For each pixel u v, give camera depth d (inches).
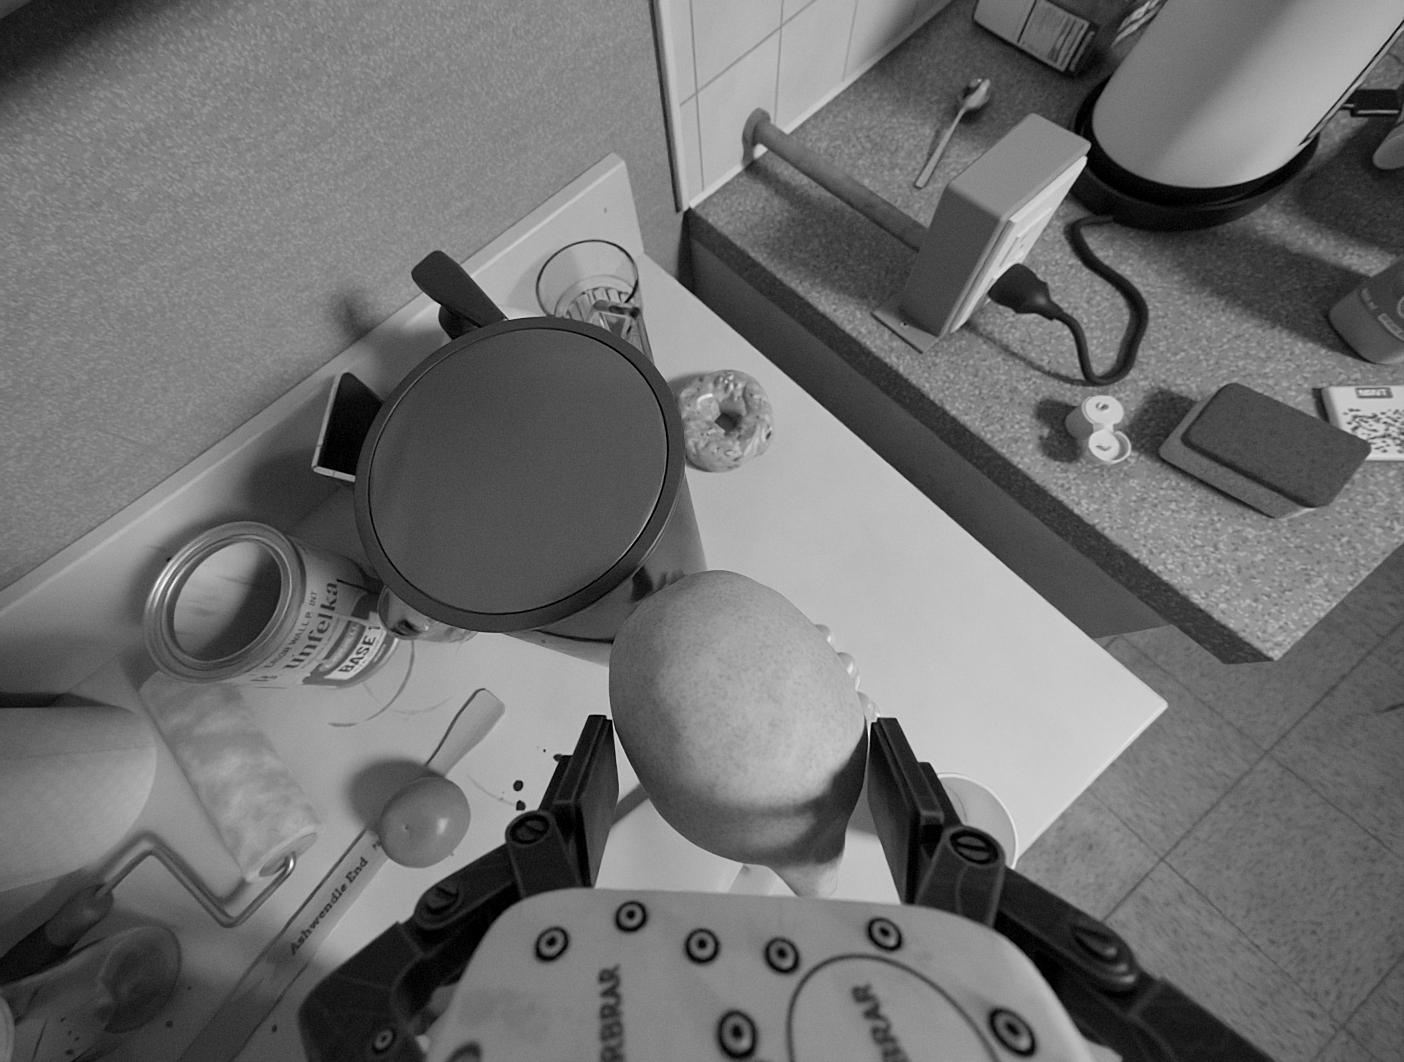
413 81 13.76
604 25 15.77
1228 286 18.55
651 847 15.00
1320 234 18.70
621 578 7.74
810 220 21.60
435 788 15.11
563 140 17.33
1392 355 16.72
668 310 21.12
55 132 10.88
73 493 15.52
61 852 16.12
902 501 17.68
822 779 5.62
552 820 5.26
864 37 22.37
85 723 17.06
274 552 14.55
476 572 8.04
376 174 14.63
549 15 14.70
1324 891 41.27
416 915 4.64
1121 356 18.26
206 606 15.96
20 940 16.09
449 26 13.48
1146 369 18.02
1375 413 16.47
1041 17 21.57
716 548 17.98
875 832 14.95
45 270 12.08
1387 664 45.04
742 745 5.53
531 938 3.85
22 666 17.52
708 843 5.95
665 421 8.43
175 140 11.90
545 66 15.49
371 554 8.35
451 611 7.90
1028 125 15.34
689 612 6.32
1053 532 18.34
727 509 18.34
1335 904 40.99
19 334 12.55
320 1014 4.06
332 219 14.70
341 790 17.09
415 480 8.65
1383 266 18.10
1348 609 46.49
